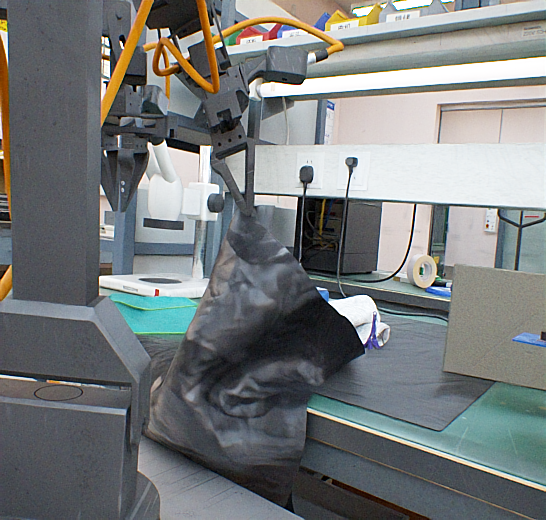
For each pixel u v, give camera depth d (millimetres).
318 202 1810
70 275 276
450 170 1188
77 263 274
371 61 1063
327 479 1653
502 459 449
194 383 523
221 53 601
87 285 278
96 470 286
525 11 853
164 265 1502
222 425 529
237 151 628
